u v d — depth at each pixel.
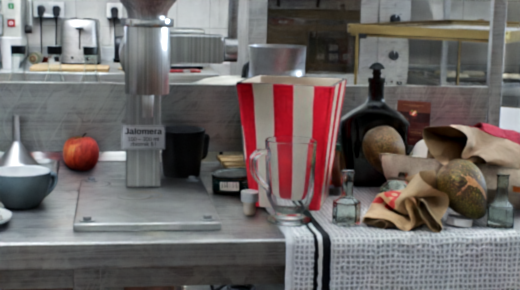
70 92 1.975
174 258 1.401
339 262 1.430
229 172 1.755
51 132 1.982
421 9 4.577
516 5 4.642
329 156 1.626
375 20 3.912
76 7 4.345
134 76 1.469
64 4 4.331
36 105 1.969
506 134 1.928
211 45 1.691
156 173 1.702
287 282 1.423
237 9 1.690
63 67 3.790
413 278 1.451
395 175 1.651
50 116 1.977
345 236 1.436
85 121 1.989
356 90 2.062
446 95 2.093
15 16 3.949
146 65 1.463
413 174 1.634
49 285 1.442
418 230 1.477
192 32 3.999
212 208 1.555
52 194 1.685
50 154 2.075
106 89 1.985
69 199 1.649
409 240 1.446
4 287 1.432
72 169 1.900
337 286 1.436
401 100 1.894
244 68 2.435
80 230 1.436
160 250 1.397
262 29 3.851
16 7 3.944
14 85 1.957
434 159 1.621
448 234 1.461
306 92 1.544
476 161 1.572
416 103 1.885
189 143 1.830
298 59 1.828
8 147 1.863
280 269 1.490
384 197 1.529
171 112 2.012
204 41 1.688
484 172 1.574
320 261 1.426
